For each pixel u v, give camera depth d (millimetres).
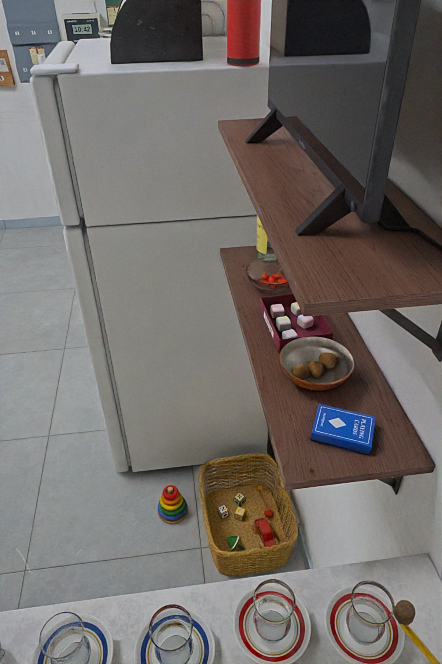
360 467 766
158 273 1460
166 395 1755
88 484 1983
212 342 1639
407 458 778
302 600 767
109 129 1206
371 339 984
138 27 1170
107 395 1719
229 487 1949
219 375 1730
